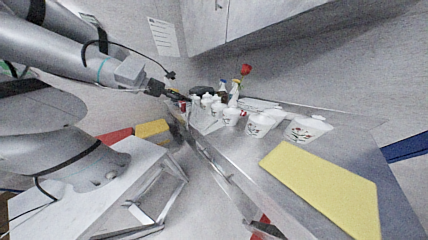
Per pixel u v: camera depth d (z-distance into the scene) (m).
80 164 0.226
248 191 0.265
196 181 0.803
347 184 0.186
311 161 0.236
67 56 0.147
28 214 0.222
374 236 0.128
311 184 0.188
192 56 0.752
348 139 0.317
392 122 0.351
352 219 0.143
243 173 0.220
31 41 0.127
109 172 0.283
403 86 0.309
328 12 0.248
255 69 0.661
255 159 0.254
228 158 0.260
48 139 0.183
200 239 0.518
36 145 0.171
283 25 0.308
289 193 0.180
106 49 0.230
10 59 0.134
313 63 0.440
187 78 1.032
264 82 0.651
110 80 0.190
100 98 0.696
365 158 0.246
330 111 0.421
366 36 0.321
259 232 0.369
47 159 0.183
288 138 0.325
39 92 0.140
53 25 0.165
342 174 0.203
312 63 0.442
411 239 0.127
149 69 0.780
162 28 0.690
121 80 0.186
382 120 0.332
